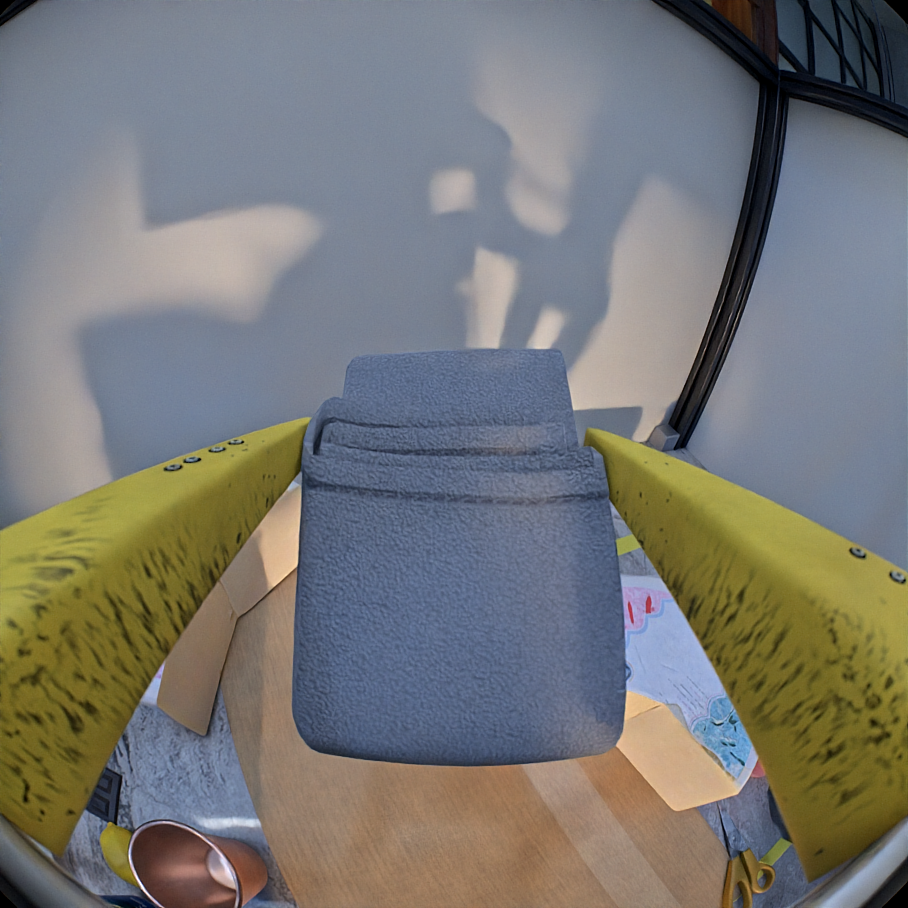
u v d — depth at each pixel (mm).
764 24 433
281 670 334
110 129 173
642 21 227
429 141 301
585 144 338
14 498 323
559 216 390
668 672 263
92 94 135
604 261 445
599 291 472
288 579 418
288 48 196
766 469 540
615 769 278
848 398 375
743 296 513
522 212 376
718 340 563
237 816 211
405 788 262
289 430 104
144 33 118
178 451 407
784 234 410
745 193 422
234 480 73
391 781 266
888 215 218
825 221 330
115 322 291
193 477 63
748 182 408
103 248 242
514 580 98
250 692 309
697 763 211
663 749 245
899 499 296
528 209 375
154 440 385
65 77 100
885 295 274
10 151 111
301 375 413
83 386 309
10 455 293
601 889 176
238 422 417
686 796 219
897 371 284
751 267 481
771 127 317
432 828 234
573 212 391
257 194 281
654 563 75
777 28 426
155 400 359
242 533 76
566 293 459
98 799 159
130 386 337
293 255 331
